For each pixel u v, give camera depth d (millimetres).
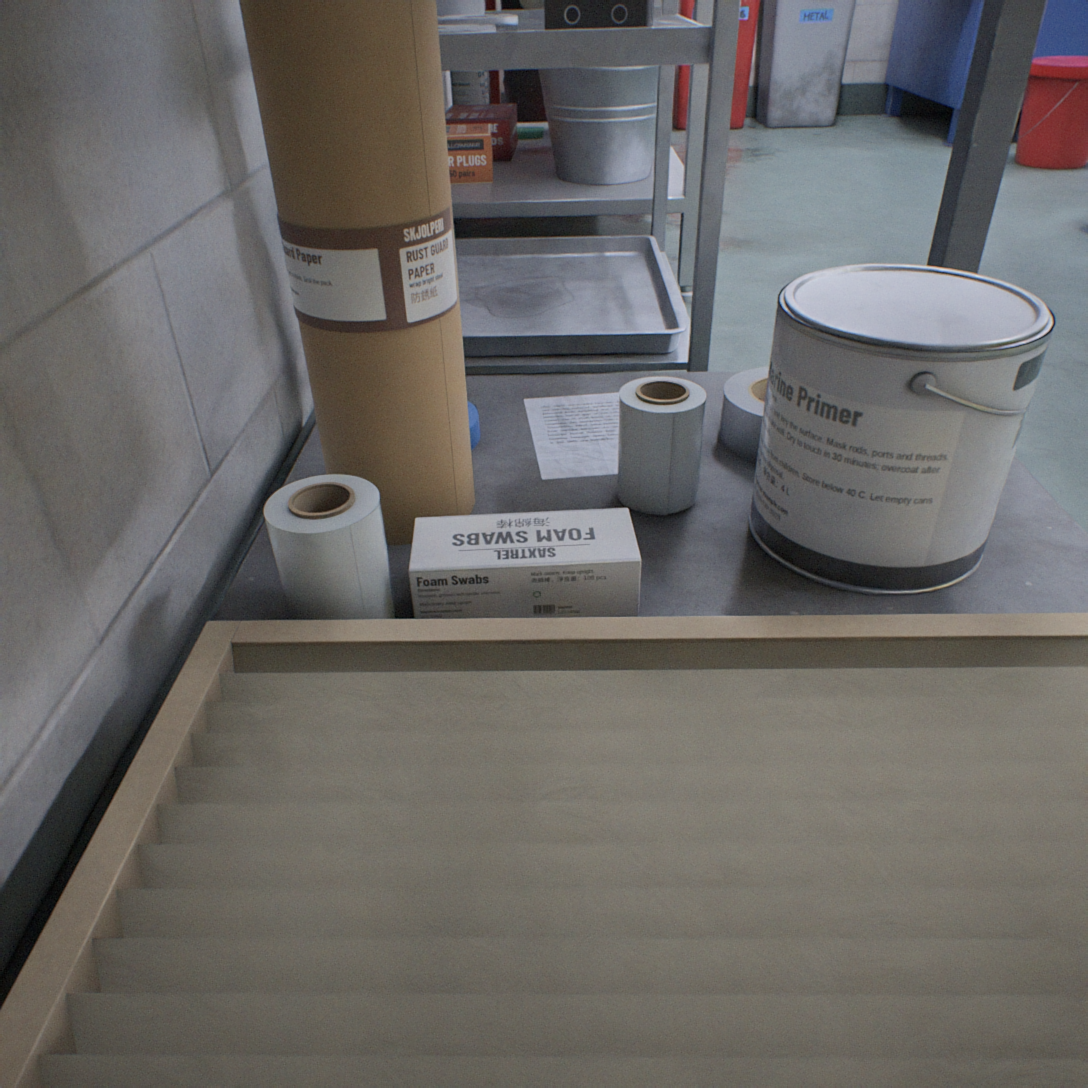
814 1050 363
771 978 382
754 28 3295
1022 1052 360
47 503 524
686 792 464
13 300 493
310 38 511
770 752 482
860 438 580
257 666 552
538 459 827
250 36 532
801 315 587
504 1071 341
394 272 591
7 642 485
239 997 363
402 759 489
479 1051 367
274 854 426
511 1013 362
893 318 583
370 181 557
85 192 570
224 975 388
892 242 2068
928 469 579
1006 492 755
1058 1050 360
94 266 580
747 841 444
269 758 491
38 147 519
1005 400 561
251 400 869
